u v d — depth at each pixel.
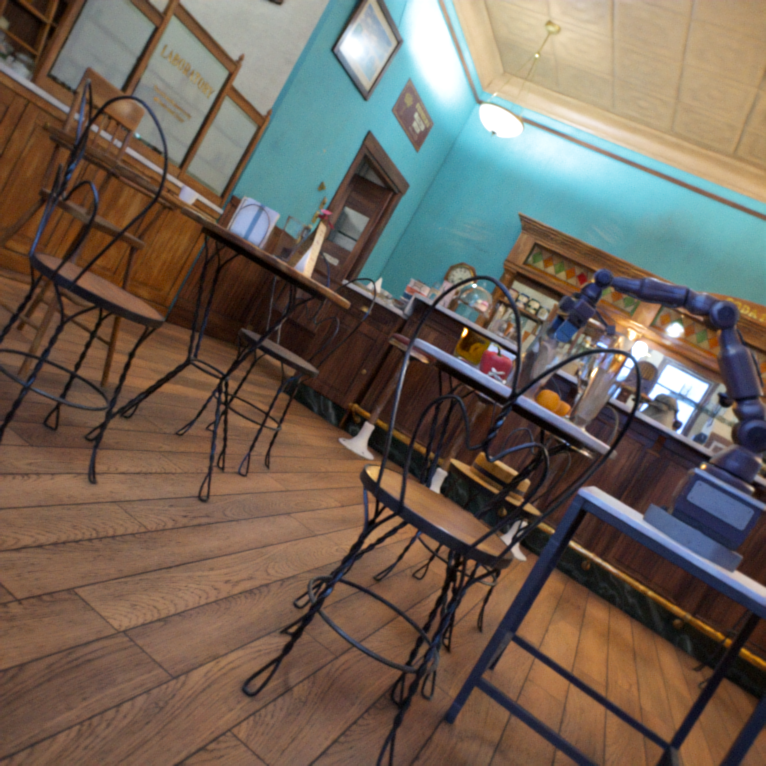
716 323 1.728
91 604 1.313
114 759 0.990
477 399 4.220
